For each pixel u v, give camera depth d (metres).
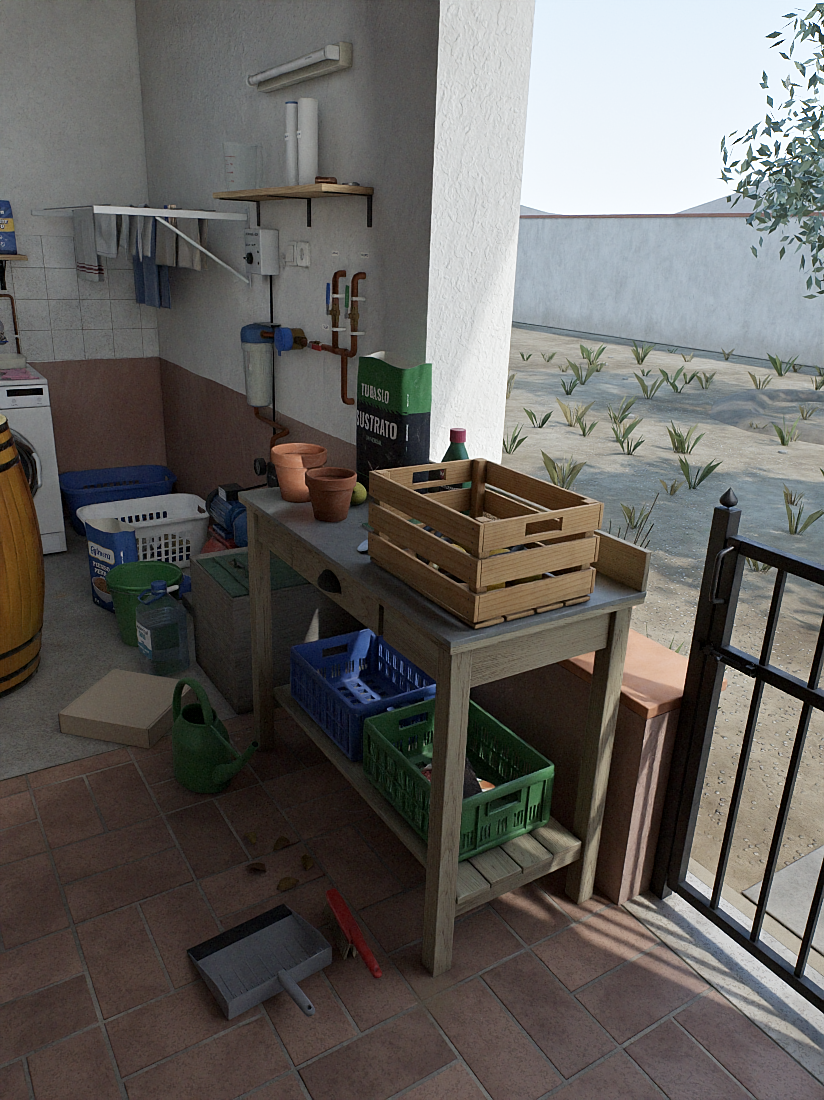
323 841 2.177
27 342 4.202
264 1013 1.689
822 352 12.241
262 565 2.345
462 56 2.115
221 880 2.031
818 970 1.849
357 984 1.762
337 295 2.654
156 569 3.296
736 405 8.431
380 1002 1.722
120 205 4.235
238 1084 1.543
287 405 3.203
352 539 1.970
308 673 2.337
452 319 2.346
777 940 1.922
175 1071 1.563
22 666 2.819
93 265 3.800
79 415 4.446
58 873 2.033
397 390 2.127
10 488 2.635
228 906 1.953
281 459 2.169
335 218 2.654
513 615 1.568
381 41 2.281
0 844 2.120
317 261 2.805
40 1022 1.648
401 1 2.174
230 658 2.702
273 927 1.892
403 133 2.260
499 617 1.556
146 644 2.912
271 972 1.776
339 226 2.640
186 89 3.592
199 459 4.250
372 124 2.384
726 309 13.504
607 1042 1.655
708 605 1.760
